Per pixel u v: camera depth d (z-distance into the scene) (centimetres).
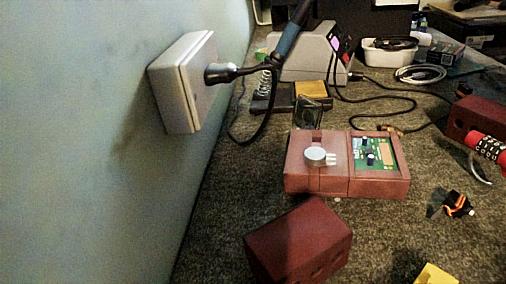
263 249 21.2
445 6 109.2
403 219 27.2
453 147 34.8
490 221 25.0
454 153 33.8
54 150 13.6
